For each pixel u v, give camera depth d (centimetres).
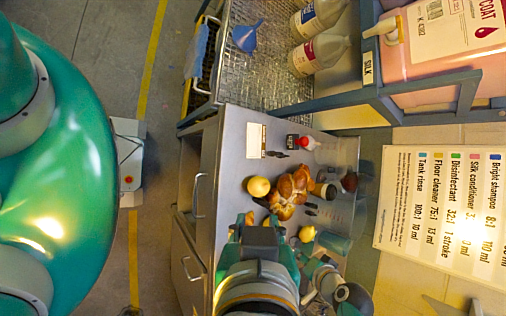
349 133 78.7
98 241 23.4
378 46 39.0
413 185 55.9
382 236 62.4
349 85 74.7
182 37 112.6
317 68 71.6
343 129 76.9
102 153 23.8
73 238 20.9
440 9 28.4
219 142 45.7
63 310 19.4
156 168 107.8
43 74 16.9
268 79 71.4
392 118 52.5
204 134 59.1
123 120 82.9
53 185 19.4
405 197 57.6
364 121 68.6
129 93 95.4
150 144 105.0
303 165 59.8
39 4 63.2
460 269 42.3
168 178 112.9
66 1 70.2
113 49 87.6
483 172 40.8
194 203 51.2
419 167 54.8
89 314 81.5
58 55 19.3
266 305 9.4
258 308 9.1
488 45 23.2
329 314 74.4
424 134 54.7
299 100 84.3
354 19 72.8
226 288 11.2
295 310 9.8
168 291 112.1
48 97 17.3
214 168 47.0
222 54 57.4
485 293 37.1
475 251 40.2
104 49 84.7
